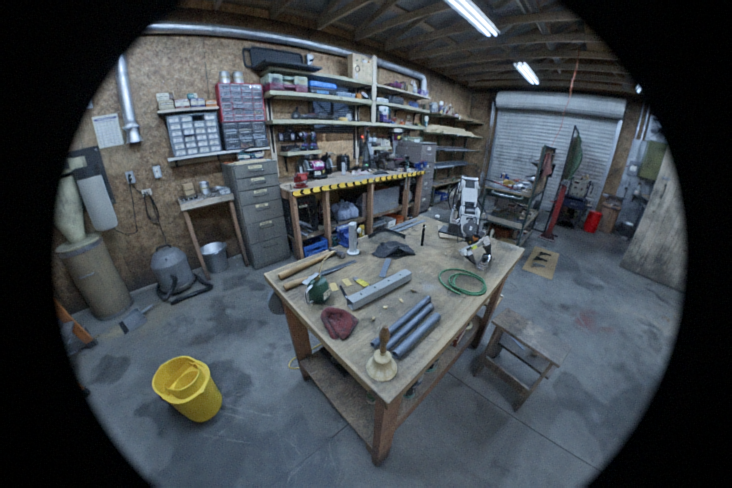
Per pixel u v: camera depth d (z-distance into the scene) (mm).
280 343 1585
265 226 2336
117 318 1645
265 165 2104
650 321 1634
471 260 1015
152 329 1592
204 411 1018
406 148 3786
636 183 3357
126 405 1022
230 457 909
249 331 1669
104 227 1472
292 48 2243
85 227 1536
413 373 564
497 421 1093
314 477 877
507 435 1019
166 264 1839
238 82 1948
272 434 1038
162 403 1089
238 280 2268
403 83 3566
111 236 1728
